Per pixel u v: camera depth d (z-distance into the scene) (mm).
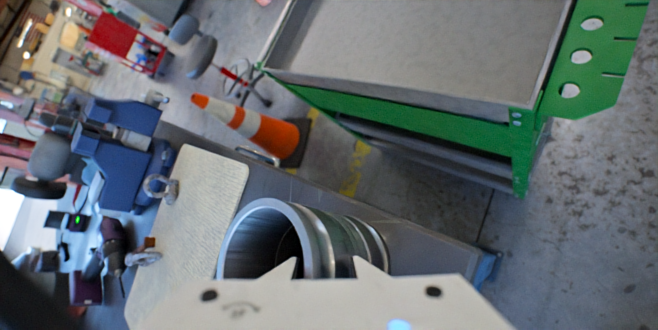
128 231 616
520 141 429
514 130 401
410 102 508
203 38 1791
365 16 655
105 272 645
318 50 729
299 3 792
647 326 640
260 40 2513
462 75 457
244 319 74
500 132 442
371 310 78
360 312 77
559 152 886
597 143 825
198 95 1271
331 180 1483
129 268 550
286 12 884
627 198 742
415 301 81
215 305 81
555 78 324
